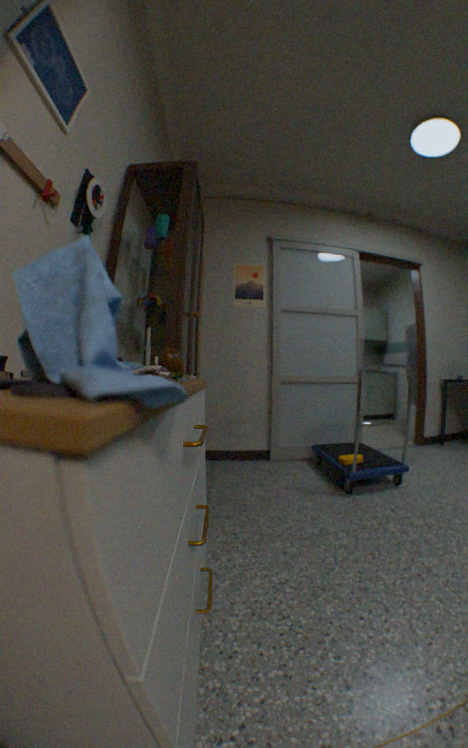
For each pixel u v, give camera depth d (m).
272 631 0.535
